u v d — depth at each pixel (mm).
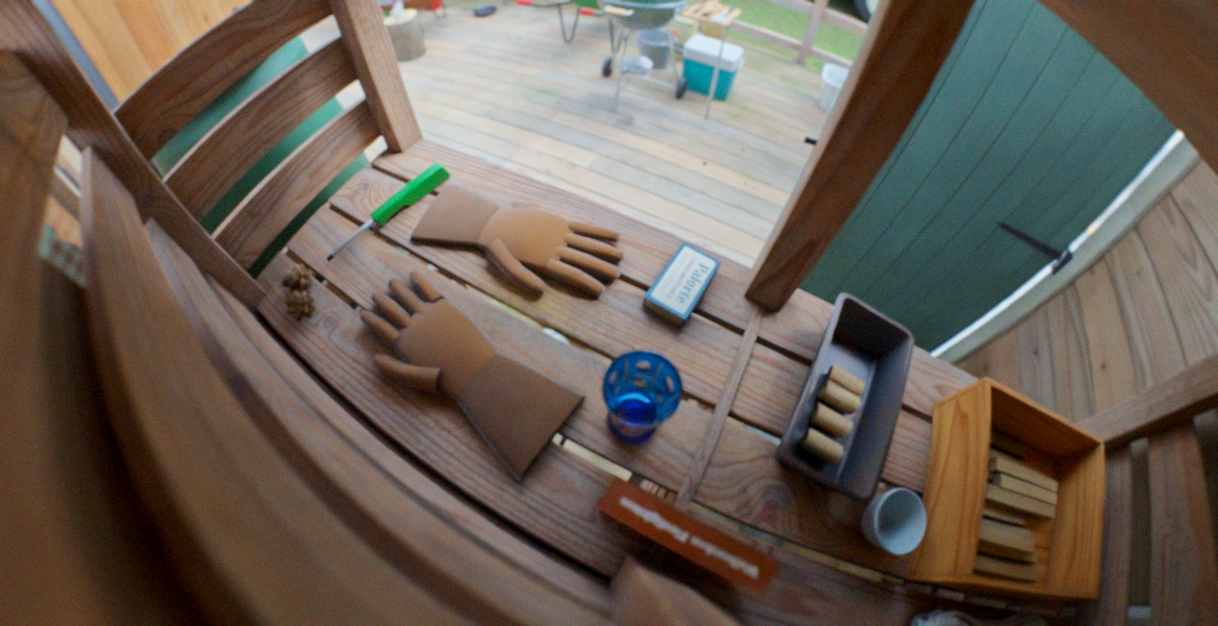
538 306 535
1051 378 639
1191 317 244
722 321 542
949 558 296
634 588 237
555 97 2537
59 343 65
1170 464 192
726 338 522
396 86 605
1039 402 654
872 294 1107
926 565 325
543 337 512
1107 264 519
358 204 625
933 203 774
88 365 80
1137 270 411
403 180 675
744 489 419
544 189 652
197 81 306
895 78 245
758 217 2025
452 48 2984
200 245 373
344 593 85
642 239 604
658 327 527
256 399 197
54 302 73
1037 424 373
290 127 494
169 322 145
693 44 2403
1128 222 438
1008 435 426
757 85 2788
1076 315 605
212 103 446
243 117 405
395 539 168
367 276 547
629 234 608
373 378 465
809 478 409
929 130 644
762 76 2881
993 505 365
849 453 435
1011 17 385
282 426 191
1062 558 286
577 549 379
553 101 2510
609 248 563
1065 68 381
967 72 512
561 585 267
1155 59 87
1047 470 393
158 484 56
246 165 444
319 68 491
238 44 339
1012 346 845
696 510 778
